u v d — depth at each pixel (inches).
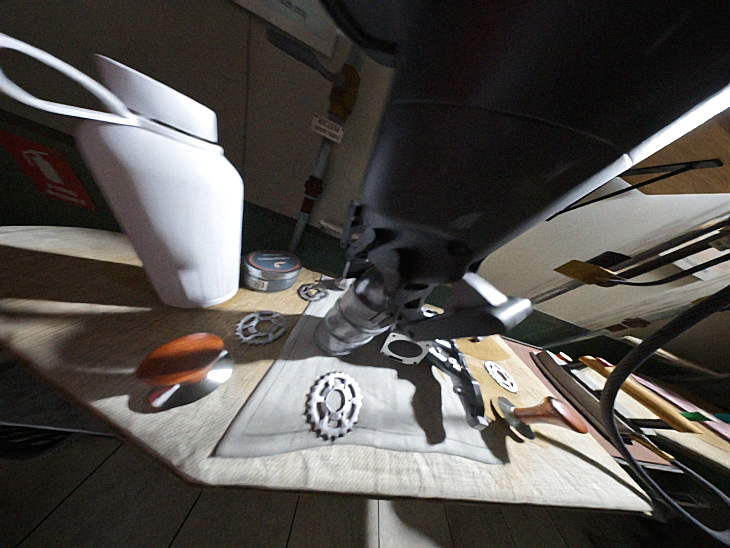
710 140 8.55
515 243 18.55
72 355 5.45
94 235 9.98
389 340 9.43
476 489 6.41
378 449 6.31
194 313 8.17
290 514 19.54
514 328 30.11
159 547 15.54
